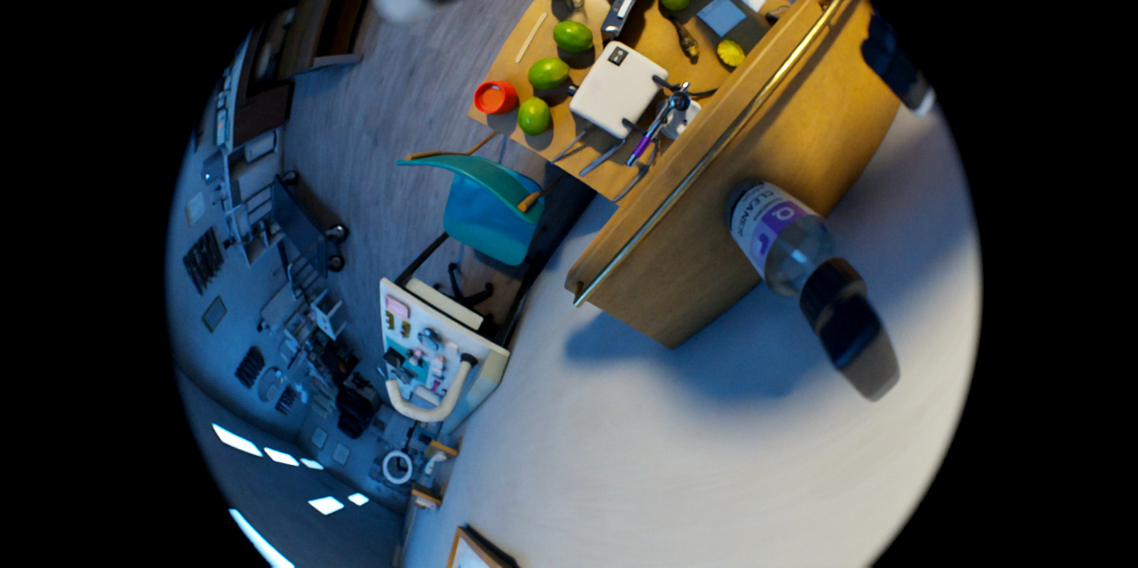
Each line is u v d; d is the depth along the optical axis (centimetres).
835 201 10.6
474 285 177.6
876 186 7.2
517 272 164.7
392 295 82.9
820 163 9.6
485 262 163.2
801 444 7.6
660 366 22.2
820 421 7.3
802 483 6.1
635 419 20.9
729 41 22.9
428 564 40.7
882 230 6.8
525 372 62.9
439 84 93.7
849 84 5.1
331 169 125.7
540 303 94.6
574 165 44.5
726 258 15.3
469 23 71.8
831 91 6.3
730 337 16.6
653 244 15.7
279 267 196.7
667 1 19.8
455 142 115.0
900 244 5.3
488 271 167.6
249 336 142.2
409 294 84.5
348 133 108.4
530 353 68.6
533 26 28.1
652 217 12.2
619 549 12.0
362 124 105.4
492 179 51.7
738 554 5.8
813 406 8.2
